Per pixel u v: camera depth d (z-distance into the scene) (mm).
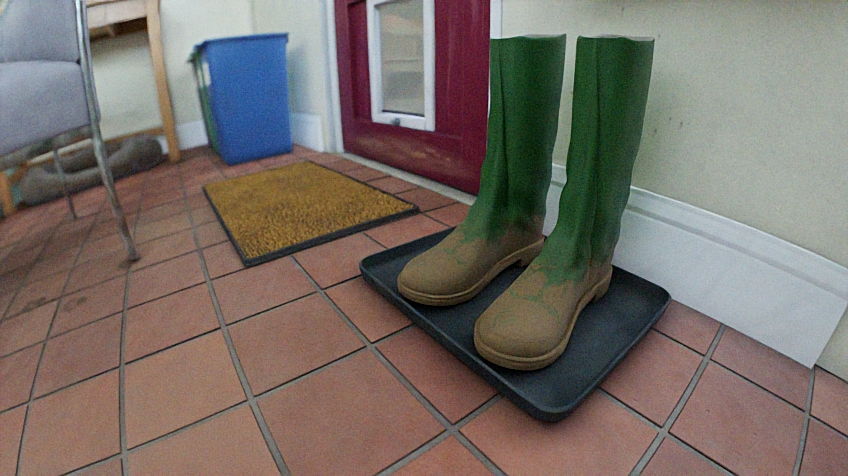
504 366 393
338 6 1155
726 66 369
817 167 311
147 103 1697
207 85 1305
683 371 388
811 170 319
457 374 410
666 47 426
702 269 472
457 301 513
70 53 437
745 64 347
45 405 312
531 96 470
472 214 560
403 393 386
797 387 332
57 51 425
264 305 529
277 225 781
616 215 448
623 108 368
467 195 940
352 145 1379
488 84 769
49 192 1164
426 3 836
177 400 358
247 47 1212
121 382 373
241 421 342
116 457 281
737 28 335
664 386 371
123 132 1667
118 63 1497
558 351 407
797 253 357
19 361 367
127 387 365
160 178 1298
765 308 402
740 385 354
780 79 316
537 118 491
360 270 579
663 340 441
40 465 241
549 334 399
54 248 734
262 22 1763
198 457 298
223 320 498
